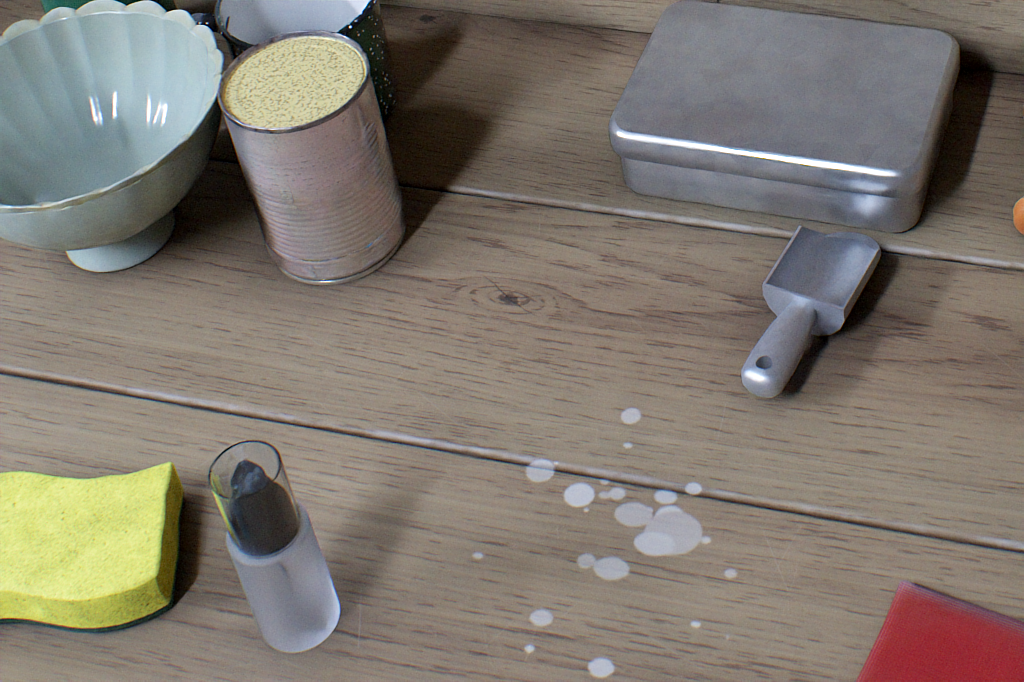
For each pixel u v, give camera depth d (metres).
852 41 1.037
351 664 0.820
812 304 0.925
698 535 0.855
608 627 0.823
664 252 0.993
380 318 0.975
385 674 0.815
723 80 1.022
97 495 0.870
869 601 0.821
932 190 1.010
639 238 1.002
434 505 0.881
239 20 1.085
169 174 0.950
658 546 0.852
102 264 1.017
